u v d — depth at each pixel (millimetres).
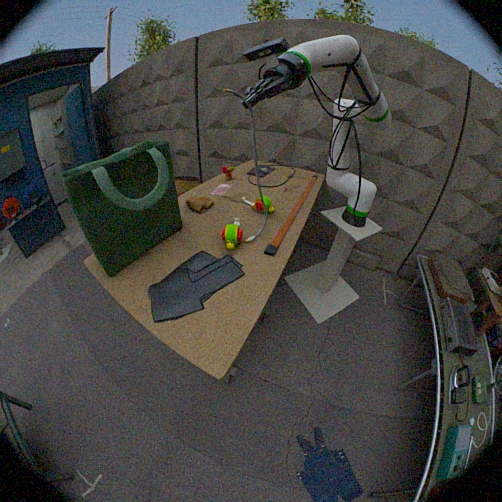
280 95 1118
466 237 867
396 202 1140
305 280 1438
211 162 1754
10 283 983
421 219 1080
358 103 487
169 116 1625
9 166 788
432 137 734
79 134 1810
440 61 365
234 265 522
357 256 1533
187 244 593
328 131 1123
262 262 542
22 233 1237
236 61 1053
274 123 1254
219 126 1485
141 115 1766
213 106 1379
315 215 1575
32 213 1339
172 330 361
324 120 1082
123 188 414
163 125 1701
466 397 243
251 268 522
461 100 432
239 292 456
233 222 703
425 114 675
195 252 564
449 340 494
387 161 1026
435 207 979
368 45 592
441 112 586
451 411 240
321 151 1233
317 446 523
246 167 1280
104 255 414
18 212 1126
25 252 1315
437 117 623
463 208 794
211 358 321
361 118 602
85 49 826
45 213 1537
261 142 1420
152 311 388
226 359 322
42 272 1243
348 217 932
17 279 1063
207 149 1688
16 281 1038
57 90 1378
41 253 1463
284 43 252
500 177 449
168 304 402
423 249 1176
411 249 1280
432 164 821
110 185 308
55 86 927
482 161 528
